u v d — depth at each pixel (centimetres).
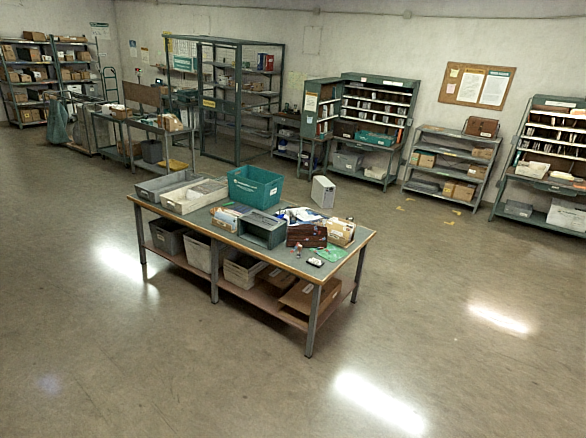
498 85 550.8
